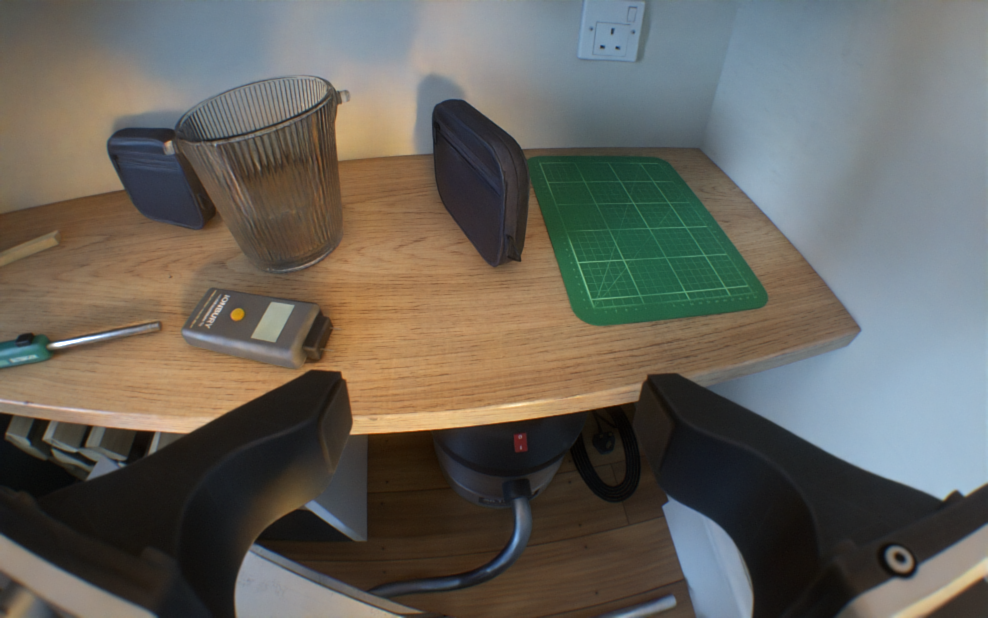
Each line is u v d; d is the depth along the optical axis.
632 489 0.774
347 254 0.416
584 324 0.351
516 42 0.487
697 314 0.355
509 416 0.305
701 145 0.618
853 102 0.321
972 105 0.191
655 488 0.774
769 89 0.445
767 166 0.473
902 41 0.245
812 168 0.396
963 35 0.182
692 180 0.540
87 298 0.353
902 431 0.270
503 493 0.614
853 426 0.335
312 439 0.078
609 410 0.920
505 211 0.337
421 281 0.388
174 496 0.050
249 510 0.066
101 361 0.296
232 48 0.434
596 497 0.769
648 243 0.431
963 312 0.217
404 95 0.517
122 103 0.442
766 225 0.466
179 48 0.416
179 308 0.352
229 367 0.307
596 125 0.581
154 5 0.371
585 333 0.344
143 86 0.435
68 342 0.289
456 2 0.444
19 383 0.261
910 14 0.227
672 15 0.474
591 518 0.735
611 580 0.635
